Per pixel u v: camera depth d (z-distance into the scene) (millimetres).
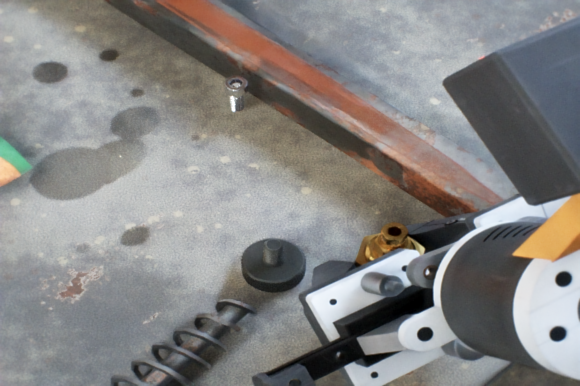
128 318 577
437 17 669
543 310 419
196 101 640
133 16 662
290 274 575
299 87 614
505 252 440
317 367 465
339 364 468
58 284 586
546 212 507
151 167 619
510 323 427
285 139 628
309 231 601
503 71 337
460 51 657
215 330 558
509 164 360
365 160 613
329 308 476
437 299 464
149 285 586
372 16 669
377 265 484
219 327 558
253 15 669
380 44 659
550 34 341
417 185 598
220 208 607
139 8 650
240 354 568
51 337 572
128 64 652
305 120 623
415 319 459
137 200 610
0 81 646
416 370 564
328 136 620
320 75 618
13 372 563
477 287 442
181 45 651
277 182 615
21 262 592
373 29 664
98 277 588
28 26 665
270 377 459
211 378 562
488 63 340
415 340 460
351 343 469
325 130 617
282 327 575
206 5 639
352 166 620
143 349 569
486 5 673
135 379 538
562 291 421
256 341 571
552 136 337
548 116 336
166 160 622
